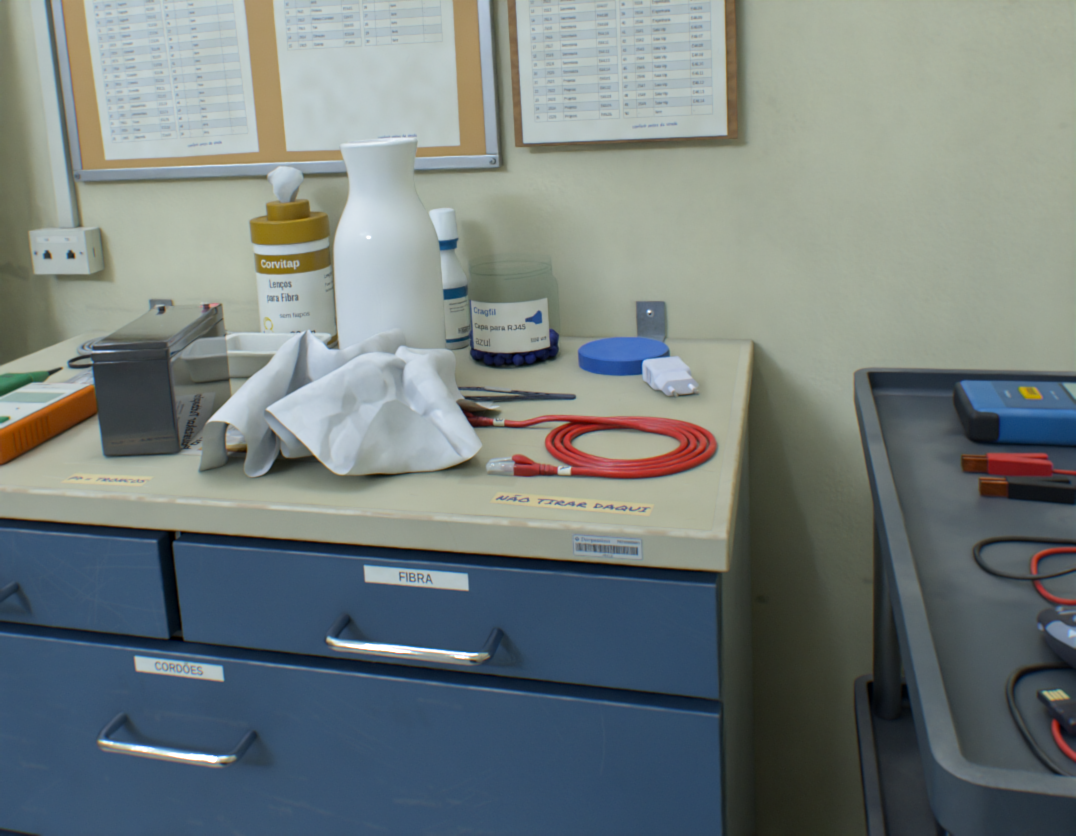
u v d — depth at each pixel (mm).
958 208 1010
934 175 1011
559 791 709
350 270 938
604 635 679
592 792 702
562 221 1122
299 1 1149
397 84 1134
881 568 982
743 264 1077
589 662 685
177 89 1210
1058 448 823
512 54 1085
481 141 1119
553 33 1068
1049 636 540
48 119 1264
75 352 1201
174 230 1258
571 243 1123
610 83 1060
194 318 908
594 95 1067
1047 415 823
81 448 871
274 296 1119
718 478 728
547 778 709
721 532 645
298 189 1138
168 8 1195
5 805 855
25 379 1011
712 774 675
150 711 795
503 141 1124
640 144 1084
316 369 833
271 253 1111
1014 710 499
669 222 1090
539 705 701
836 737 1139
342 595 729
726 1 1017
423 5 1110
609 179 1100
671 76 1042
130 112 1232
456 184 1148
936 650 557
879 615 991
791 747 1156
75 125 1254
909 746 964
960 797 431
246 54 1178
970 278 1018
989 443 841
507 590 693
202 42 1190
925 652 518
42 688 822
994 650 555
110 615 790
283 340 1102
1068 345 1004
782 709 1151
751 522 1123
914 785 912
